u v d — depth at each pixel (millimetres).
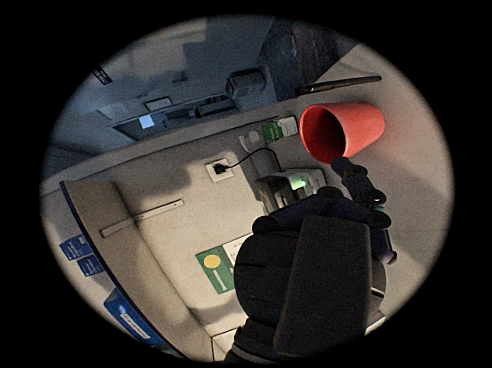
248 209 732
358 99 268
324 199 77
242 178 723
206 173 695
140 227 654
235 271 66
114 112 1941
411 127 211
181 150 674
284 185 489
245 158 693
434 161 200
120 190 636
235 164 688
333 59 1096
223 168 670
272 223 71
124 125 4862
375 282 51
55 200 584
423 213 245
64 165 2077
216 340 725
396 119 227
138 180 648
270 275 53
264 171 721
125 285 418
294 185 496
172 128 3345
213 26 1062
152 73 1386
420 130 201
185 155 677
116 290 493
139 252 574
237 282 62
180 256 686
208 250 702
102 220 464
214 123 682
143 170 650
